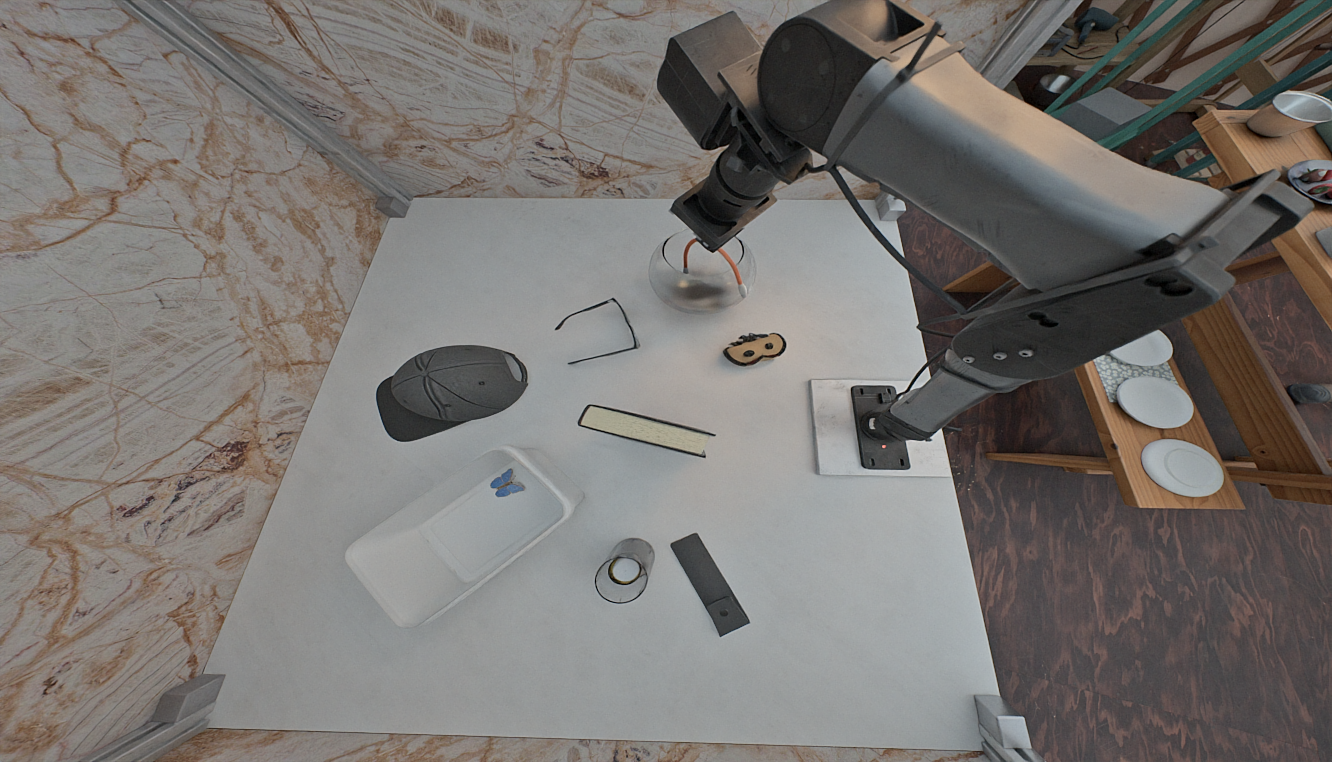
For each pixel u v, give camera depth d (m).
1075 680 1.070
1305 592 1.143
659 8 0.393
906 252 1.619
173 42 0.411
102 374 0.371
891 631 0.460
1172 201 0.133
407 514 0.448
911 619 0.464
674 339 0.608
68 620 0.354
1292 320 1.479
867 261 0.660
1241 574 1.162
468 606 0.474
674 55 0.209
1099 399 0.926
